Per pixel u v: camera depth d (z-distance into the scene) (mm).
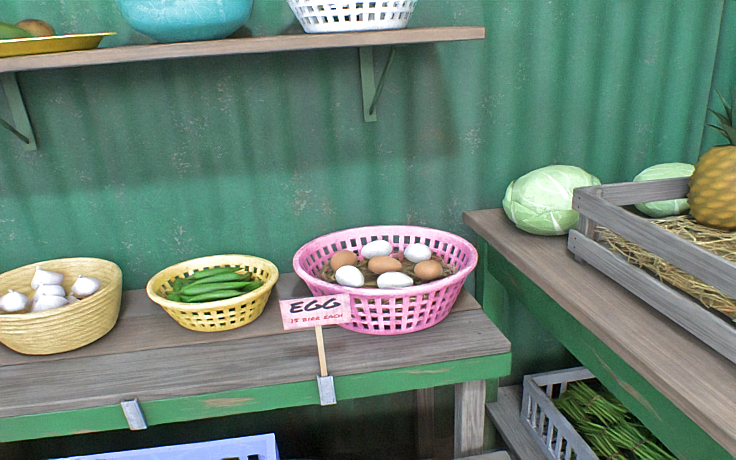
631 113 1208
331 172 1144
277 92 1055
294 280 1164
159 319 1031
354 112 1097
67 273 1058
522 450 1234
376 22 819
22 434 820
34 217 1076
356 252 1239
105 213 1106
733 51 1141
